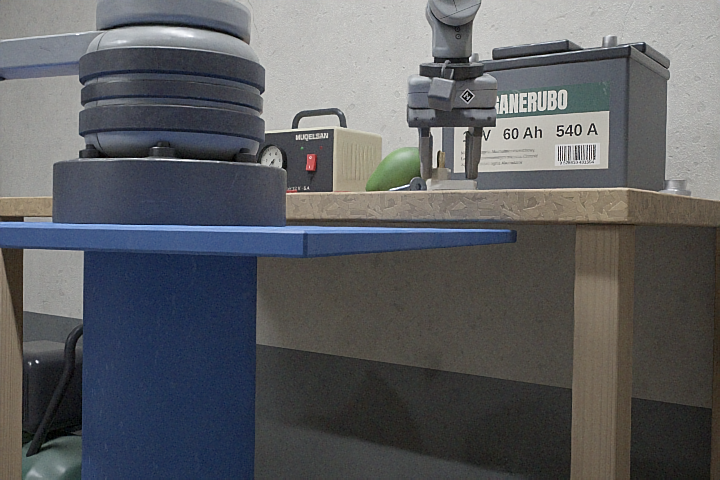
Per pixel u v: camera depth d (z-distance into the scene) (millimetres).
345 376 1552
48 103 2165
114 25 587
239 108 595
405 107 1466
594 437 690
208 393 581
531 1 1315
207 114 570
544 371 1304
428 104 863
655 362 1197
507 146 993
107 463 577
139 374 568
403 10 1467
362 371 1527
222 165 558
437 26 855
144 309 567
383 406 1498
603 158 924
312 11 1599
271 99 1668
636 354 1214
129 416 569
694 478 1164
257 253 344
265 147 1362
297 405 1627
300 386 1622
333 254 364
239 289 600
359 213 829
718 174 1142
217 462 587
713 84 1146
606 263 683
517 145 985
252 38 1700
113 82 566
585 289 694
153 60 559
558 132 955
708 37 1150
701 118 1156
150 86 560
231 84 587
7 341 1287
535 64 970
